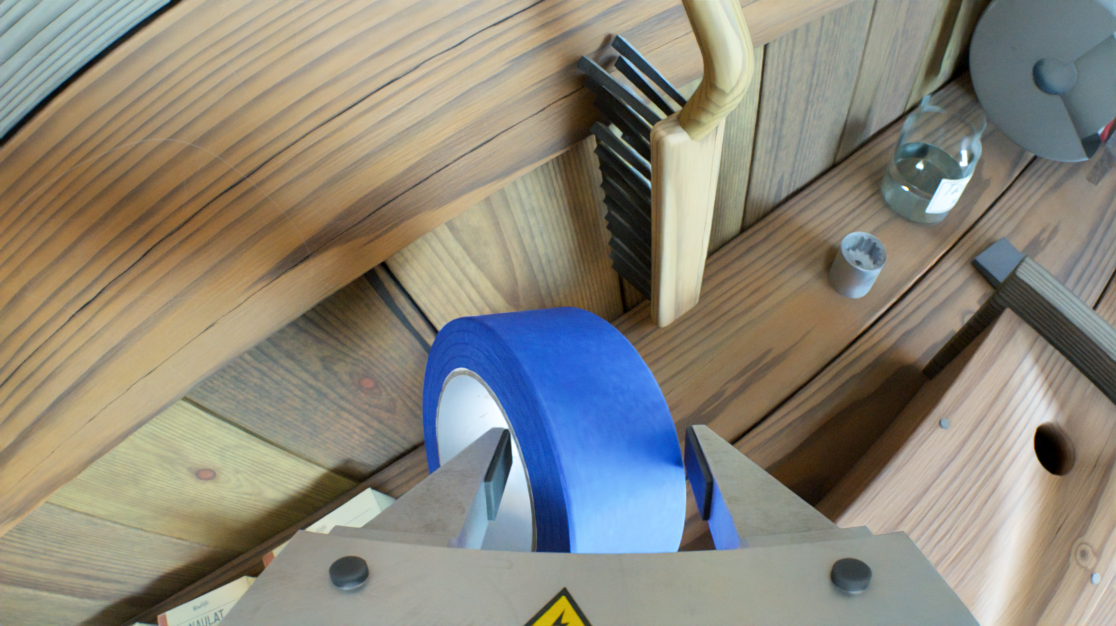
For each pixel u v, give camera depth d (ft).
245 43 0.481
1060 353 0.716
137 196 0.519
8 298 0.479
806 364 1.311
